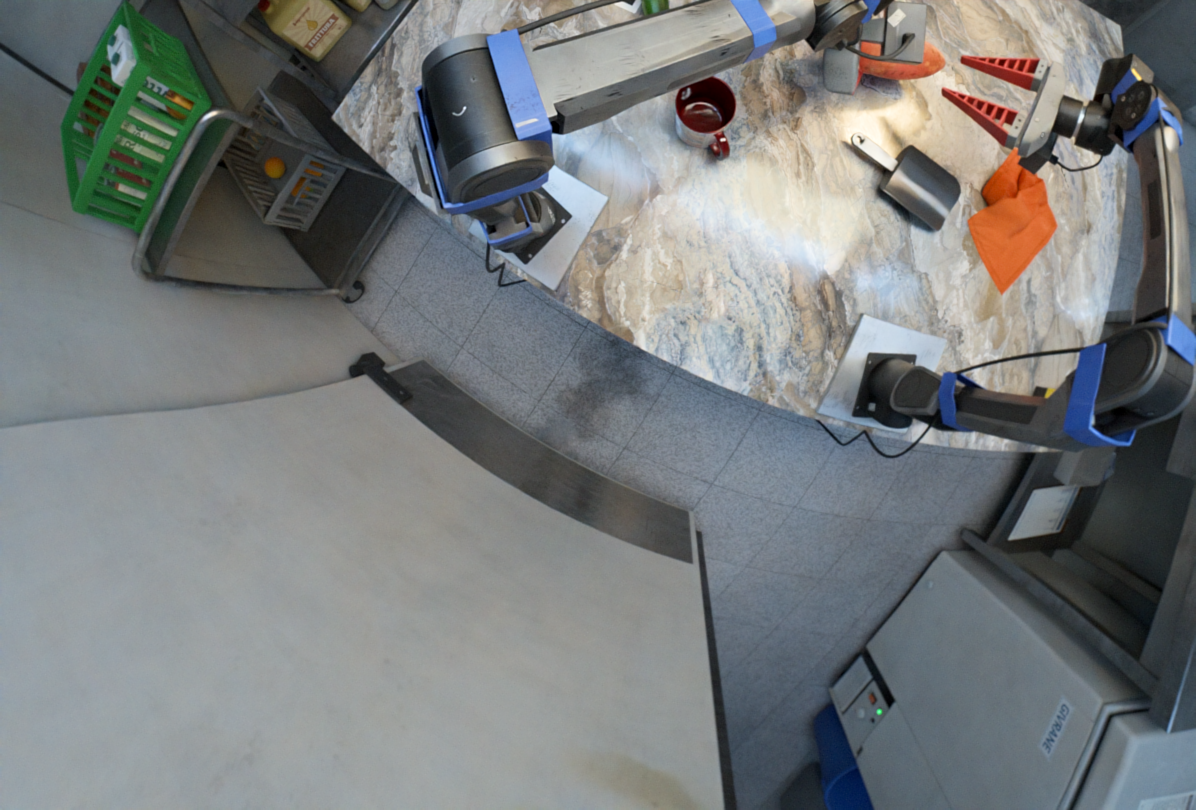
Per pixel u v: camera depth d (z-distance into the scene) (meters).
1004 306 0.425
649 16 0.277
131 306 0.314
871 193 0.555
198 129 0.513
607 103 0.238
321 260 1.025
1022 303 0.419
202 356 0.393
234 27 0.887
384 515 0.309
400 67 0.701
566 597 0.267
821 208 0.552
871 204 0.546
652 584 0.354
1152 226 0.163
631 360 1.023
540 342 1.054
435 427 0.683
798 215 0.549
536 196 0.496
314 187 1.066
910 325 0.442
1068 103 0.352
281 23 1.201
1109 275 0.392
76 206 0.275
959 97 0.459
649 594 0.318
